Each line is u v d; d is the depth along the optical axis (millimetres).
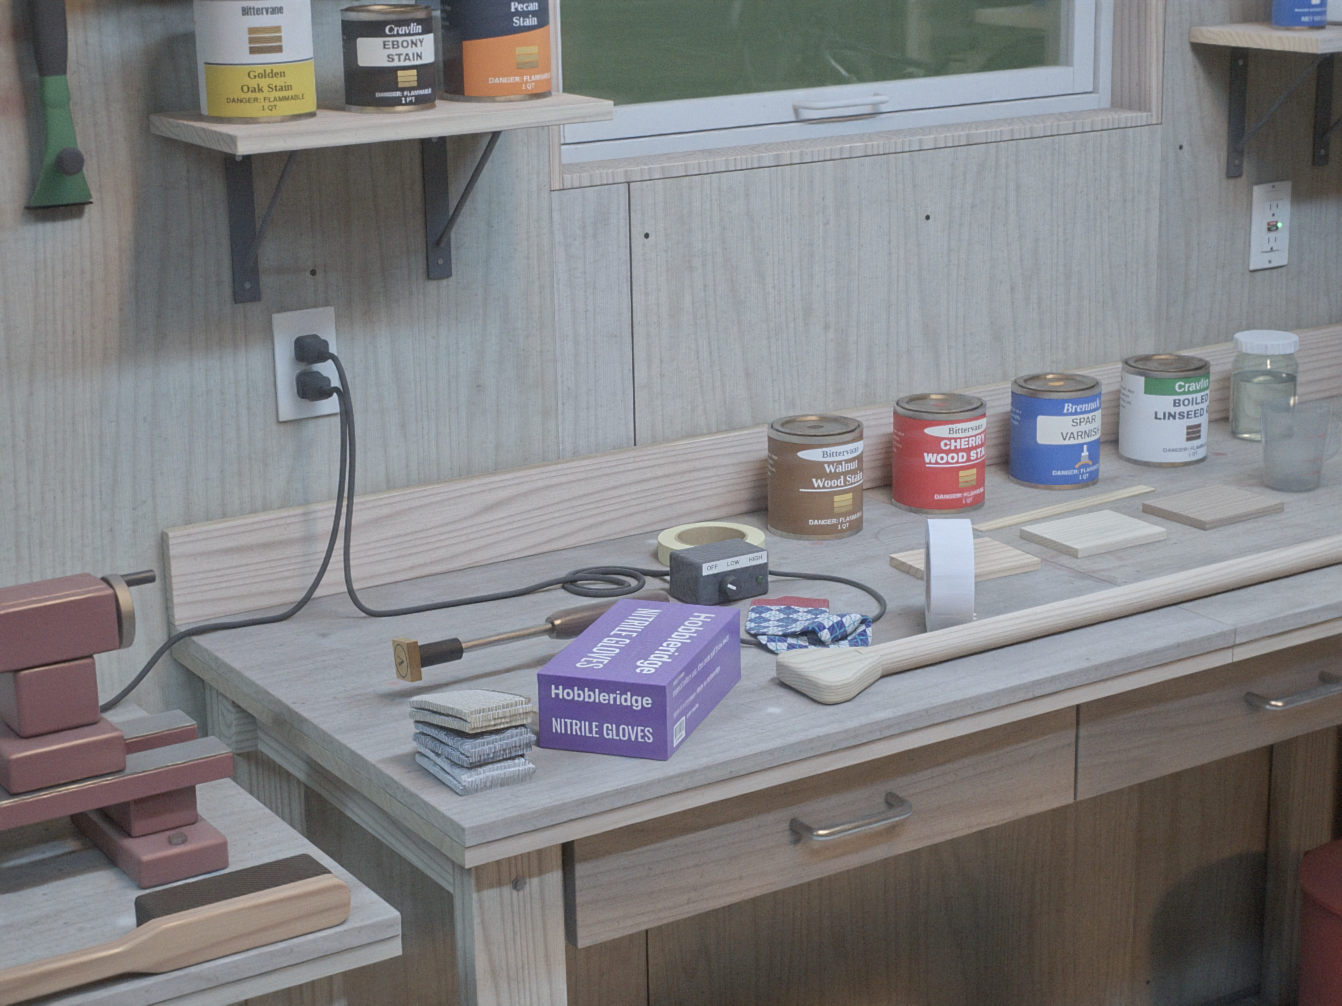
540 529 2709
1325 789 3500
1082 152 3042
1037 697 2304
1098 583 2574
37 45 2273
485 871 2064
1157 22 3063
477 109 2356
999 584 2578
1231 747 2539
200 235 2436
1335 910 3016
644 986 2959
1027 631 2385
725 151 2809
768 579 2555
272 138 2220
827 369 2901
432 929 2773
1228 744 2536
